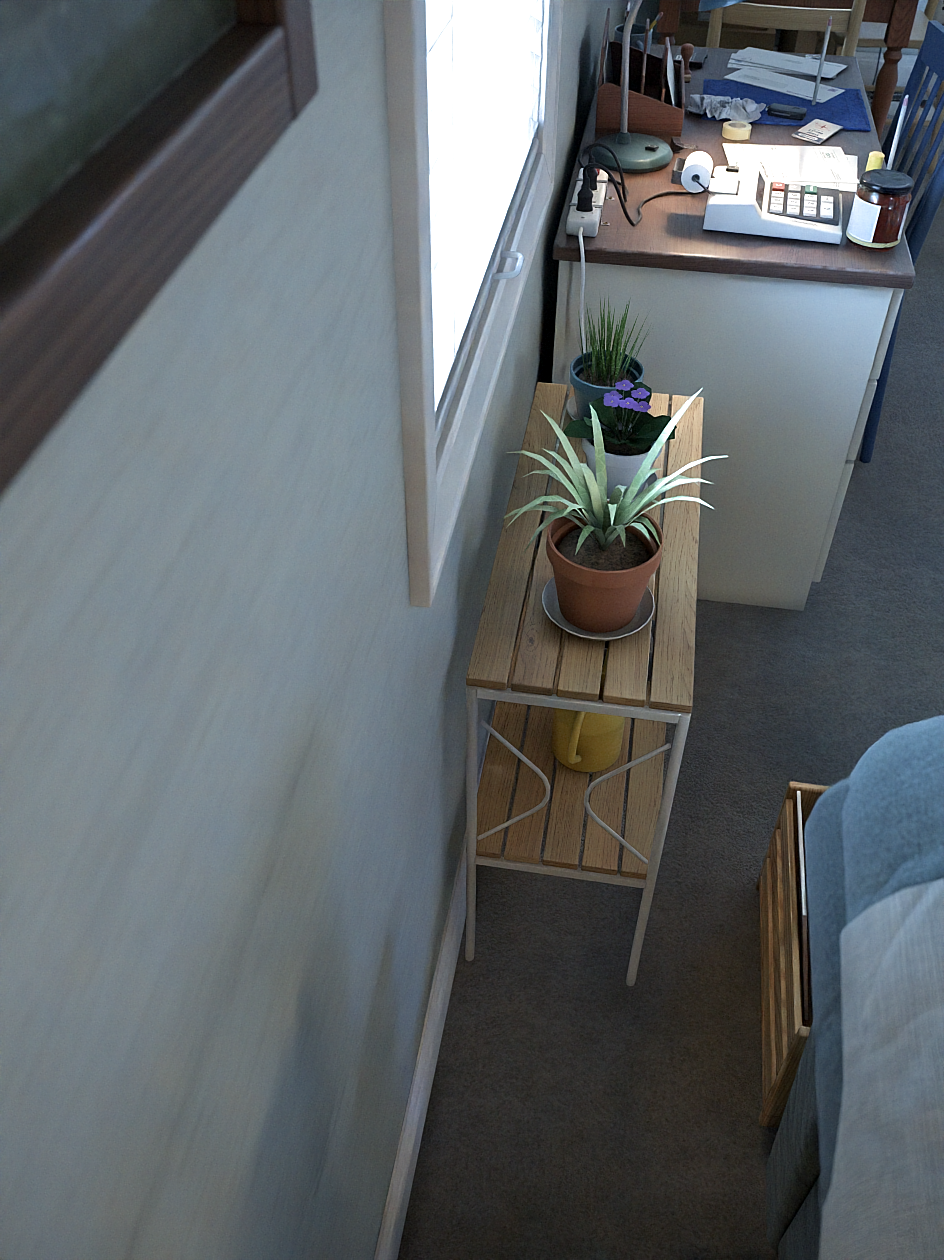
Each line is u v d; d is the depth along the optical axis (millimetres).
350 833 874
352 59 623
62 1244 426
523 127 1413
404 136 726
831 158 2092
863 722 2064
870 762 672
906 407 2845
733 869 1830
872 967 570
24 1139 385
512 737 1678
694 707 2091
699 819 1904
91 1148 443
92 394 371
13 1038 369
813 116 2253
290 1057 763
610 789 1606
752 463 2064
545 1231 1427
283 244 545
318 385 636
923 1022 520
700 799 1935
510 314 1376
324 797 772
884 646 2210
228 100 386
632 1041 1615
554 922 1758
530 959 1711
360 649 830
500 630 1354
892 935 568
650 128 2173
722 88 2373
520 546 1471
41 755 366
